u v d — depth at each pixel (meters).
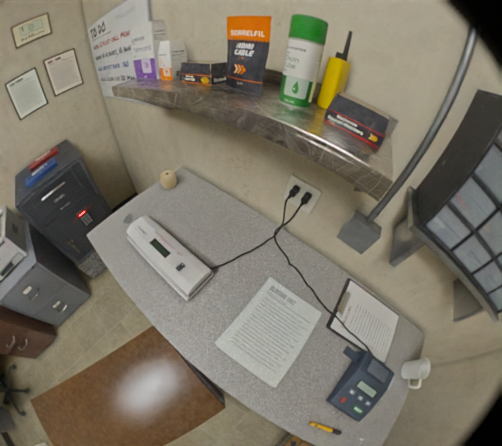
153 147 1.091
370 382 0.349
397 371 0.389
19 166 0.852
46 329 1.048
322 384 0.418
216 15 0.324
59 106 0.876
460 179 0.140
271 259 0.678
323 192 0.539
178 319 0.551
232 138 0.651
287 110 0.275
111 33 0.548
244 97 0.307
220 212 0.801
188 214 0.793
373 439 0.249
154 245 0.616
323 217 0.599
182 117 0.741
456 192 0.152
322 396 0.394
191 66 0.346
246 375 0.454
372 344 0.468
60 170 0.821
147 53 0.386
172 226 0.756
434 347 0.428
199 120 0.692
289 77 0.249
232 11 0.295
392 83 0.215
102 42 0.631
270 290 0.607
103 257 0.664
